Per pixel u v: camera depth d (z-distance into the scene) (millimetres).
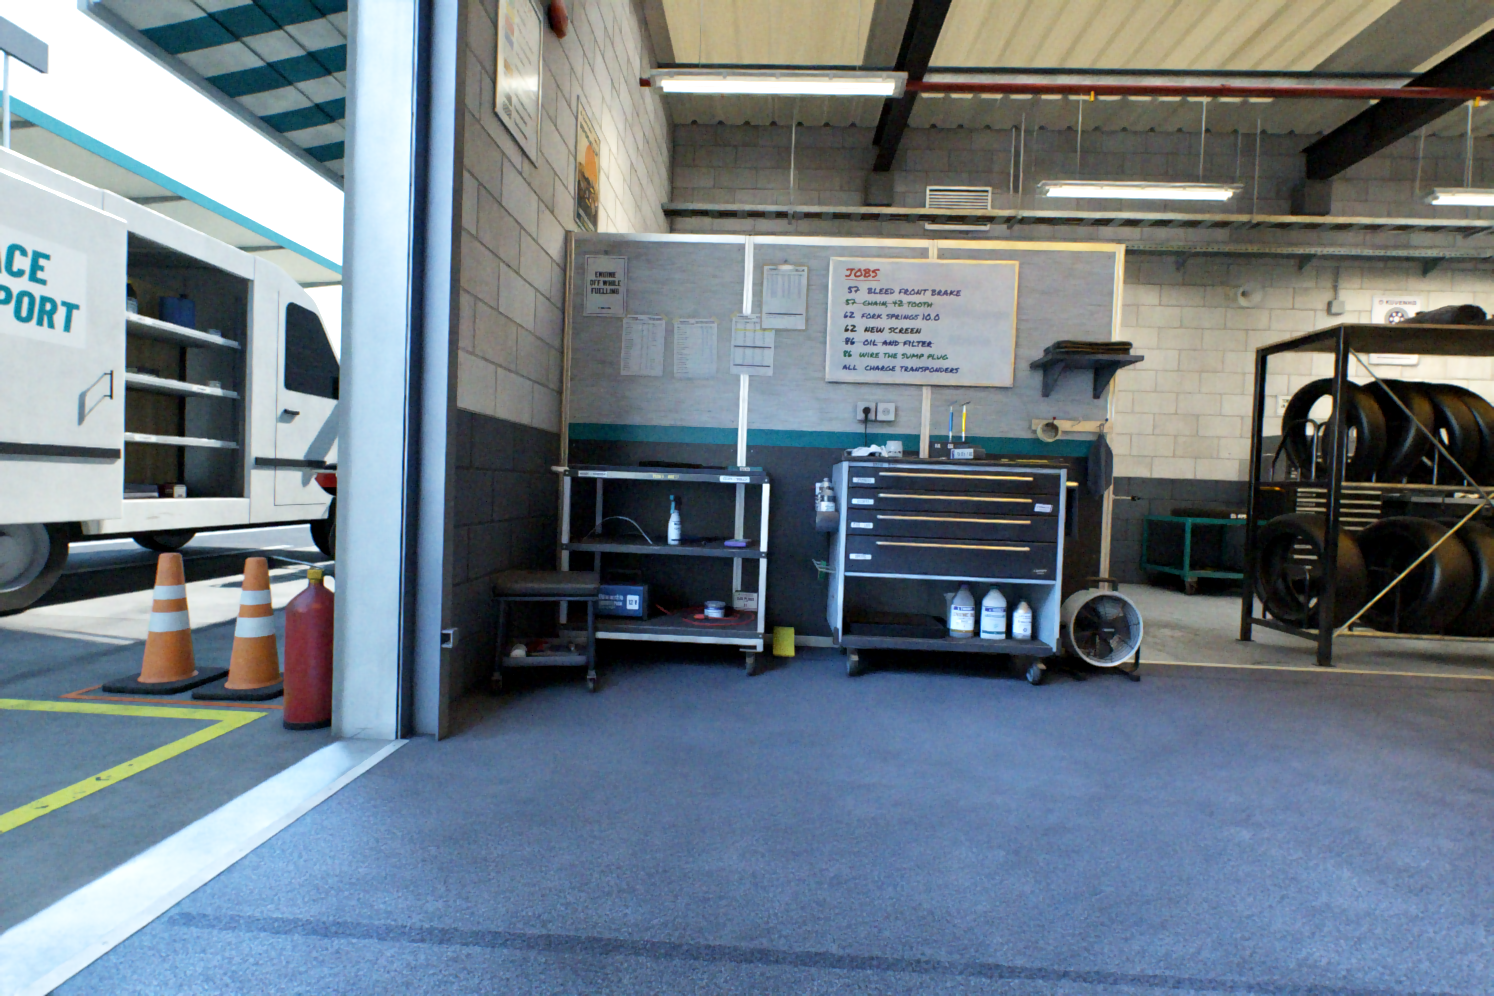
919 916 1257
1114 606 3026
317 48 3420
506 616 2806
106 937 1117
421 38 1972
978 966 1129
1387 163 6284
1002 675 2971
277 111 3798
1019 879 1391
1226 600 5561
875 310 3321
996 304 3297
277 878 1300
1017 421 3322
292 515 5340
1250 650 3676
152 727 2025
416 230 1985
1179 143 6354
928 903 1298
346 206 1968
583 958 1114
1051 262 3298
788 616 3390
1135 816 1689
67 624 3264
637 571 2988
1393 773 2028
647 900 1275
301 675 2041
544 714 2262
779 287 3343
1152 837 1586
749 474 2791
